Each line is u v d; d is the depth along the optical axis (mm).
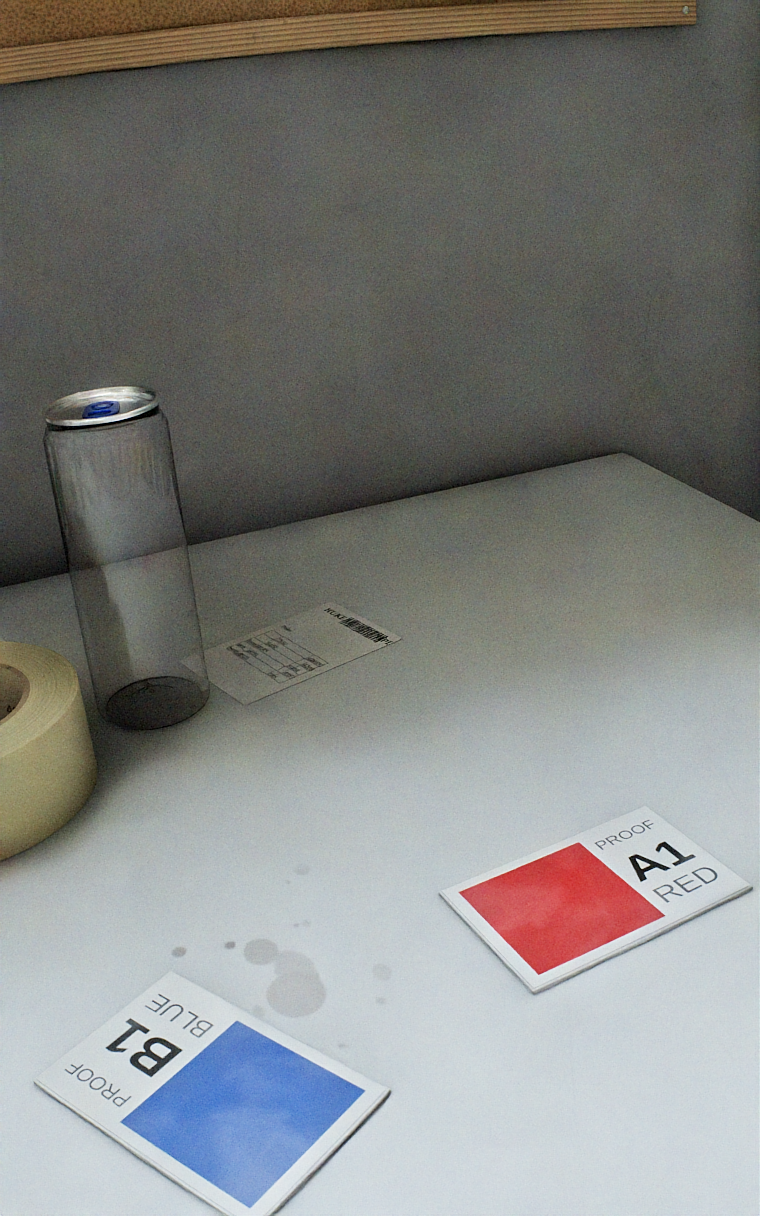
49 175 694
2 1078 391
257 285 767
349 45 712
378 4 713
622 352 886
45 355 734
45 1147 364
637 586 693
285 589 727
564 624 658
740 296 905
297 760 556
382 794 526
